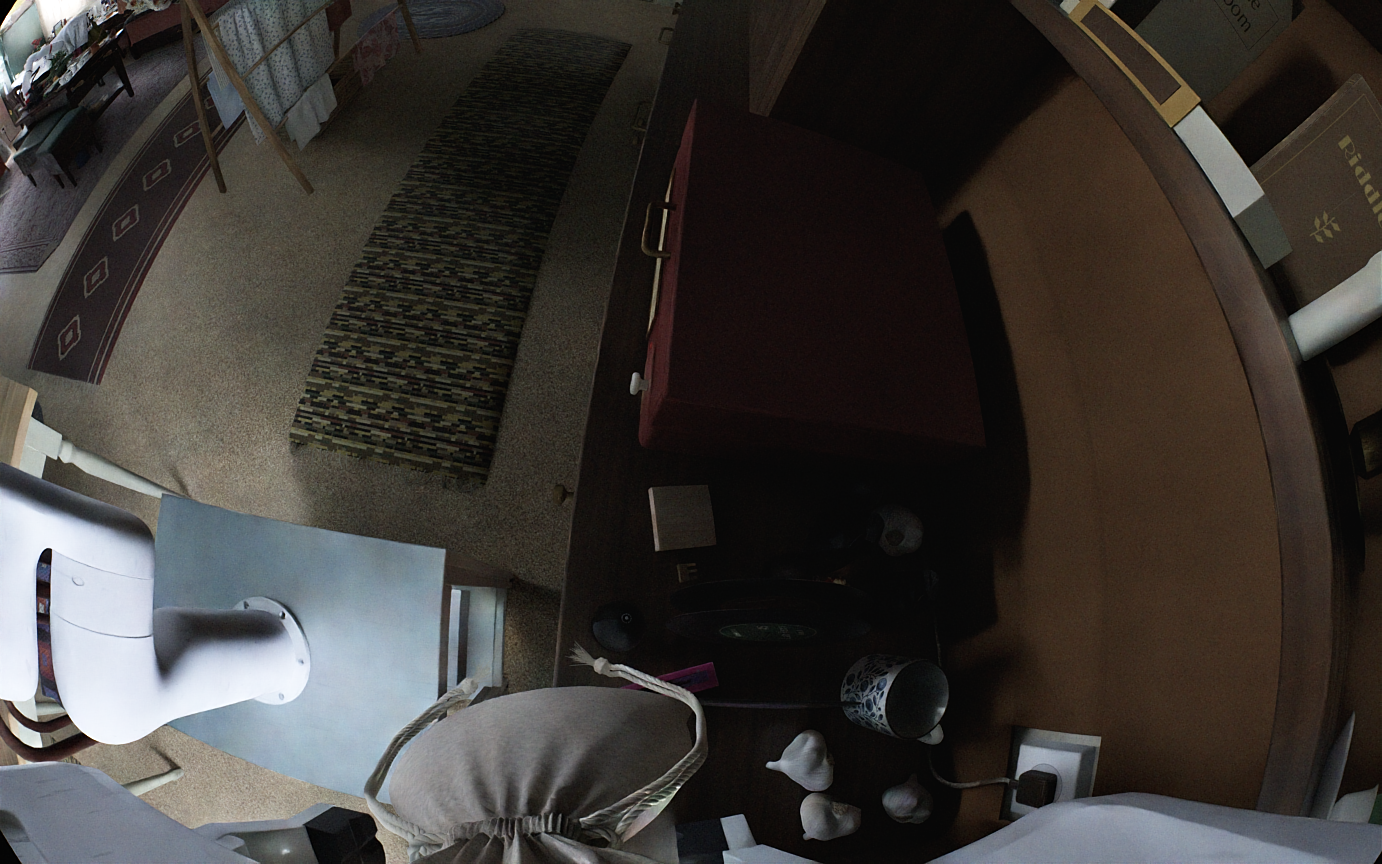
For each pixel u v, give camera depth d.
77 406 0.774
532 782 0.105
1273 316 0.067
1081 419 0.405
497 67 1.722
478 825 0.084
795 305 0.434
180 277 1.060
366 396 1.169
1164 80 0.098
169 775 0.540
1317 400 0.094
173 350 0.996
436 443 1.188
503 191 1.496
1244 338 0.078
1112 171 0.353
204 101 1.270
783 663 0.477
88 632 0.110
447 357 1.268
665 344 0.402
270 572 0.400
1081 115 0.382
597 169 1.634
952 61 0.464
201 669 0.215
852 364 0.429
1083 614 0.356
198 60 1.327
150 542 0.186
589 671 0.428
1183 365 0.287
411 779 0.111
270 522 0.417
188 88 1.263
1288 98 0.113
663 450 0.499
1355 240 0.074
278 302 1.165
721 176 0.469
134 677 0.136
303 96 1.085
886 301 0.469
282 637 0.362
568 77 1.789
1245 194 0.078
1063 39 0.133
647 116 1.807
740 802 0.414
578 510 0.478
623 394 0.530
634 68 1.923
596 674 0.429
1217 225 0.083
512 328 1.347
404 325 1.261
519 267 1.416
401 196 1.391
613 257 1.519
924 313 0.480
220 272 1.121
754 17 0.819
